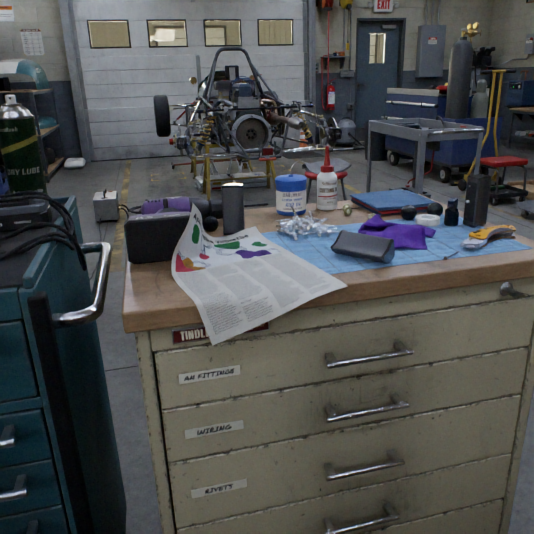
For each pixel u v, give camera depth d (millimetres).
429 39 8706
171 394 729
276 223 1031
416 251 845
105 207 4481
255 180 5740
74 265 931
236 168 6999
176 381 724
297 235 947
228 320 681
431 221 971
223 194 936
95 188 5980
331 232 936
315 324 752
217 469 794
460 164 5517
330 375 789
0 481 695
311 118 8562
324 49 8473
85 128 7735
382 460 876
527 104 8106
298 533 883
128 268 810
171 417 742
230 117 4505
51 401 669
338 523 900
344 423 828
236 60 8023
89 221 4592
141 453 1732
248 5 7851
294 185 1056
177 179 6365
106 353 2370
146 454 1726
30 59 7459
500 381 885
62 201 1029
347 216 1066
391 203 1084
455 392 867
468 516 983
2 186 4853
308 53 8260
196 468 783
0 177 4821
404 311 785
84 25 7388
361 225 997
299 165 7086
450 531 984
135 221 803
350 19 8396
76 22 7351
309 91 8405
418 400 852
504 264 786
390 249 788
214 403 753
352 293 734
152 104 7925
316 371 780
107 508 996
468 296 806
